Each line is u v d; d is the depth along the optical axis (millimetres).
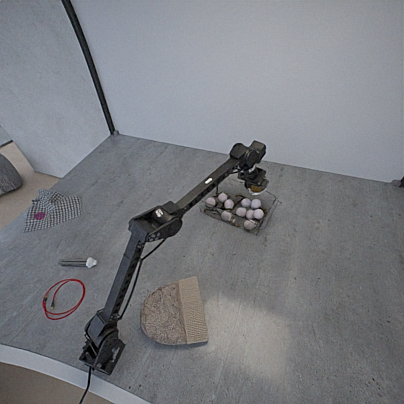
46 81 1947
